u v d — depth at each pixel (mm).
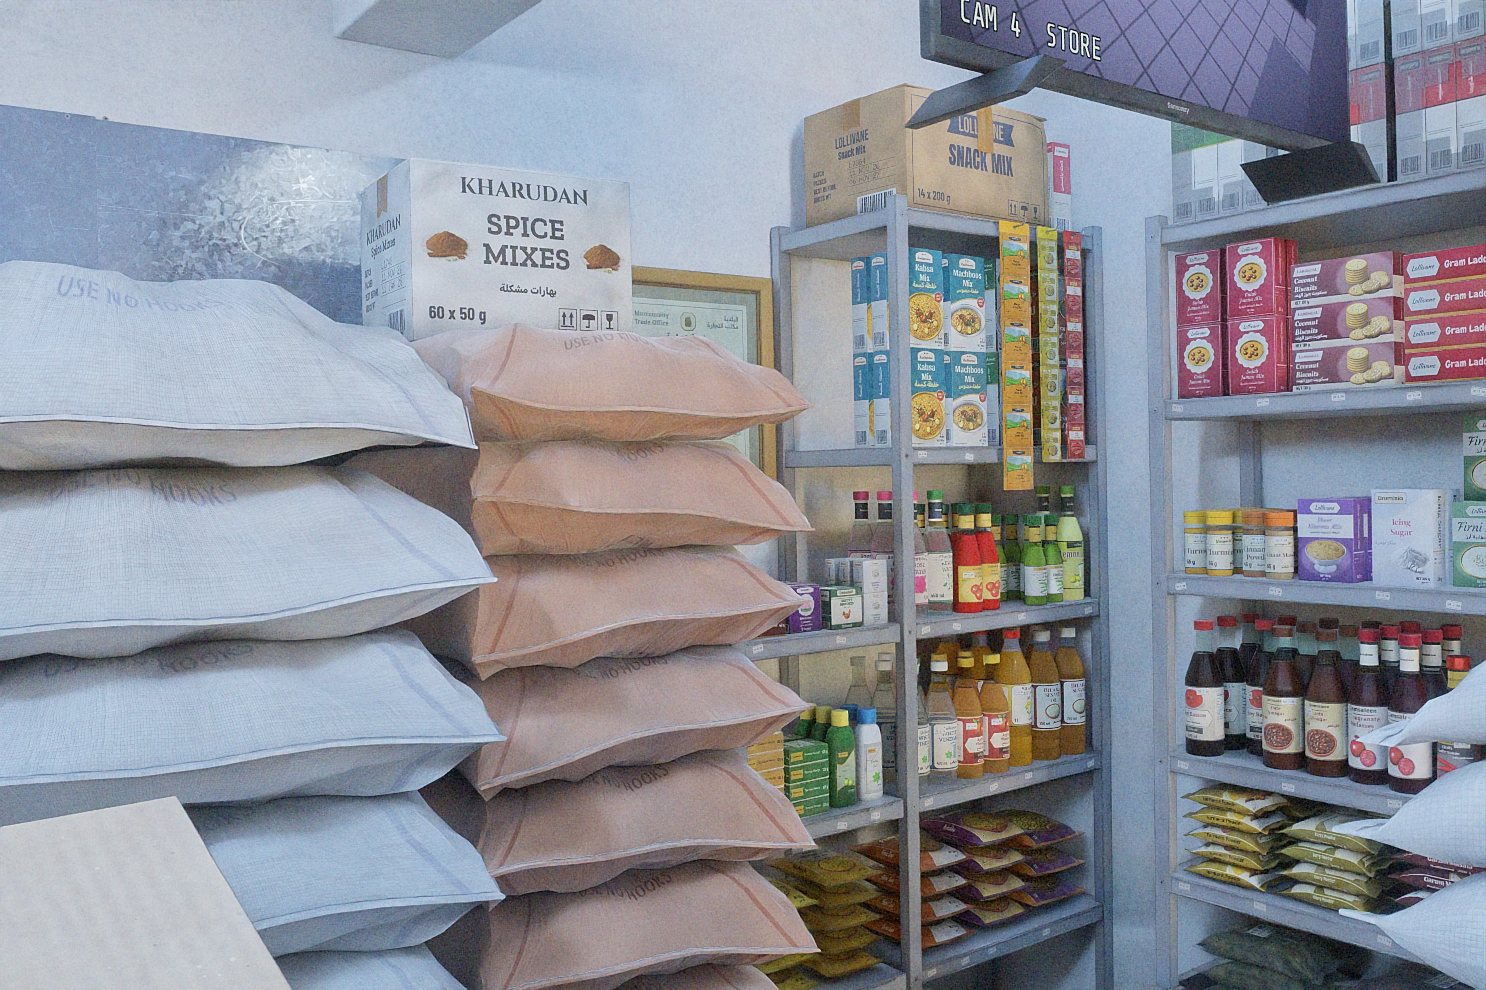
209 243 1995
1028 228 2553
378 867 1278
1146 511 2662
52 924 356
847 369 2796
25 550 1113
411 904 1272
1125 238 2685
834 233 2507
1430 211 1978
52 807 1120
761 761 2208
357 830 1304
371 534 1288
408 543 1293
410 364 1296
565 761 1507
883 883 2520
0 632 1066
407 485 1626
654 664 1659
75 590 1126
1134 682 2697
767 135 2664
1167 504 2261
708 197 2573
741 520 1650
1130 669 2704
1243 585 2140
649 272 2465
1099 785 2732
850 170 2542
